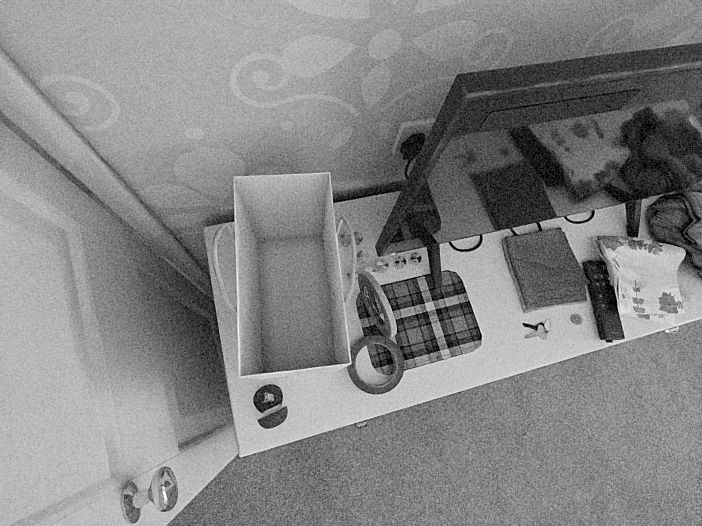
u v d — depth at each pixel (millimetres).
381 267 748
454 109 332
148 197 646
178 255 866
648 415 1542
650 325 791
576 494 1416
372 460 1374
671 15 554
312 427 656
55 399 366
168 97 458
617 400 1548
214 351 1124
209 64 429
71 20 347
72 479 362
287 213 643
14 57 365
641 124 448
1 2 319
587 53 586
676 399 1577
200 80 447
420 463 1389
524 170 489
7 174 401
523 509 1380
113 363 494
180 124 505
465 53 518
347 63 480
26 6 327
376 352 707
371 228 789
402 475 1370
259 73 459
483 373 719
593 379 1564
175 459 588
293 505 1302
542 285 782
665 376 1604
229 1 368
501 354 735
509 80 320
